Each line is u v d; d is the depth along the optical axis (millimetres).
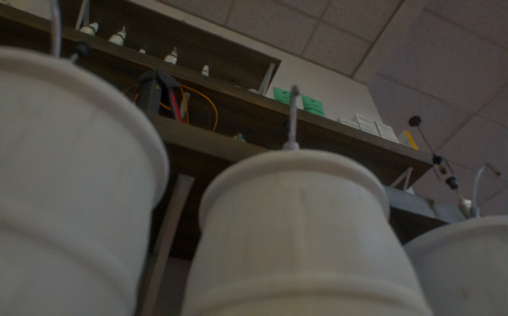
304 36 2635
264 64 1859
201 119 1479
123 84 1357
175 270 1081
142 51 1380
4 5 1216
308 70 2651
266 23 2565
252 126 1504
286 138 1552
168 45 1787
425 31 2676
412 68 2906
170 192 873
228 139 836
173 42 1775
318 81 2579
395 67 2901
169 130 775
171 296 1019
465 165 3744
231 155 798
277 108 1459
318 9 2488
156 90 1097
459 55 2817
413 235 1004
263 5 2472
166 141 749
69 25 1716
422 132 3414
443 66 2890
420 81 2996
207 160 788
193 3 2466
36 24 1211
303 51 2715
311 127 1505
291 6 2468
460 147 3554
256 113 1453
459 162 3712
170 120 801
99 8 1655
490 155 3632
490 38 2713
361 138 1566
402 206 927
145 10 1659
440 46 2763
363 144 1574
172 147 760
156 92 1093
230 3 2464
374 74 2826
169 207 912
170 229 832
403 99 3134
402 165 1670
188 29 1725
